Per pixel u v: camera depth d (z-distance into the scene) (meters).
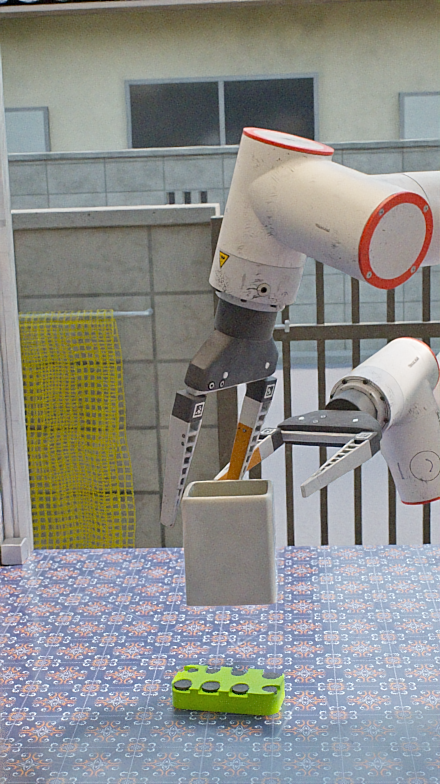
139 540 3.636
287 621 1.729
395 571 1.918
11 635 1.713
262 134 1.013
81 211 3.440
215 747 1.368
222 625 1.722
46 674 1.579
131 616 1.768
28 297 3.513
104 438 3.527
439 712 1.434
